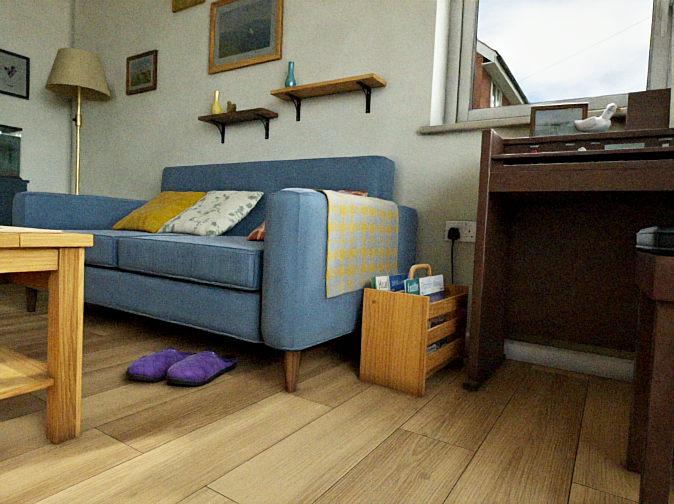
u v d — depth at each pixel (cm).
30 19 325.0
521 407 124.3
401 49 197.4
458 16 200.2
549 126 152.6
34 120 331.5
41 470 82.8
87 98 325.6
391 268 165.4
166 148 288.7
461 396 130.5
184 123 278.6
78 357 94.8
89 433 97.8
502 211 153.9
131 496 76.3
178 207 231.7
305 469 87.4
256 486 80.9
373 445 98.4
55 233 91.1
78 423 95.8
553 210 157.7
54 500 74.3
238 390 127.0
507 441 103.3
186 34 276.3
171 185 258.9
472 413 118.5
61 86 313.4
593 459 96.7
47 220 212.9
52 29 337.9
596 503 80.6
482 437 104.8
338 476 85.5
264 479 83.3
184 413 110.2
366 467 89.2
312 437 100.8
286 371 126.9
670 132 123.4
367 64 206.8
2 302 235.4
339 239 132.8
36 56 329.9
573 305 154.7
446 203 187.2
